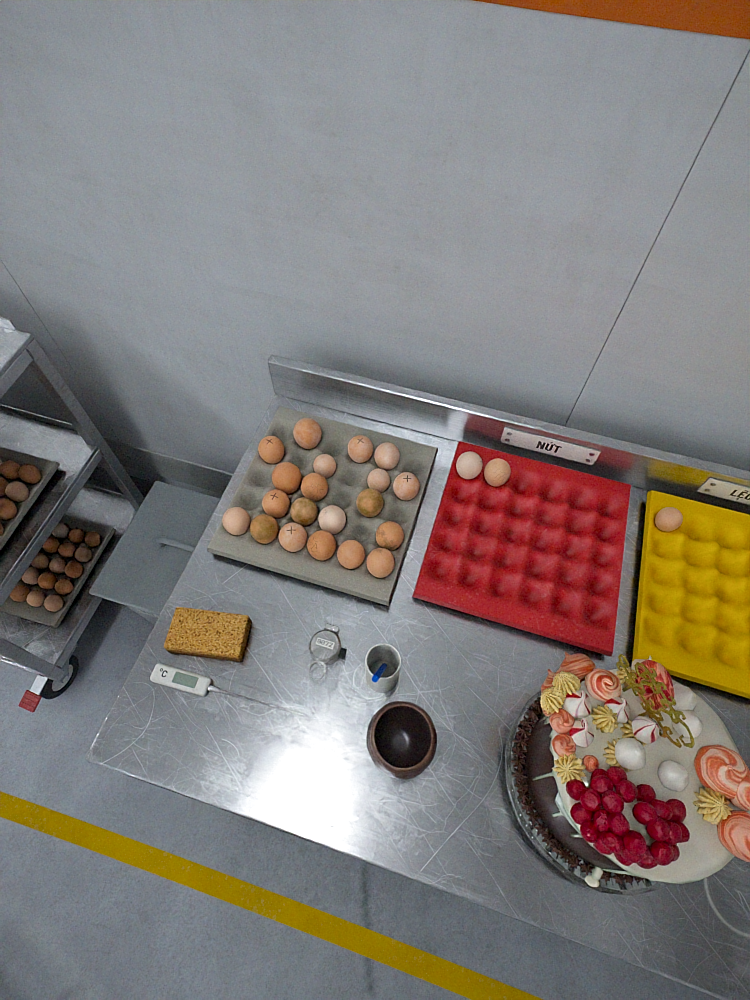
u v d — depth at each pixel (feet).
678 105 2.035
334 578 2.905
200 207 2.993
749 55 1.878
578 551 3.055
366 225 2.784
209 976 4.476
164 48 2.395
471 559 3.012
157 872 4.790
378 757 2.327
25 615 5.007
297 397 3.553
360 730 2.636
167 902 4.695
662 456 3.056
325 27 2.156
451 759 2.583
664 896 2.354
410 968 4.514
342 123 2.421
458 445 3.324
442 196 2.551
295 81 2.342
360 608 2.921
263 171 2.713
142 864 4.816
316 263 3.065
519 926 4.654
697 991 4.491
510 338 3.095
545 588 2.901
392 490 3.186
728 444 3.272
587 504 3.192
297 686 2.727
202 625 2.769
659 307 2.688
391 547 2.939
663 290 2.613
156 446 5.441
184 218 3.084
